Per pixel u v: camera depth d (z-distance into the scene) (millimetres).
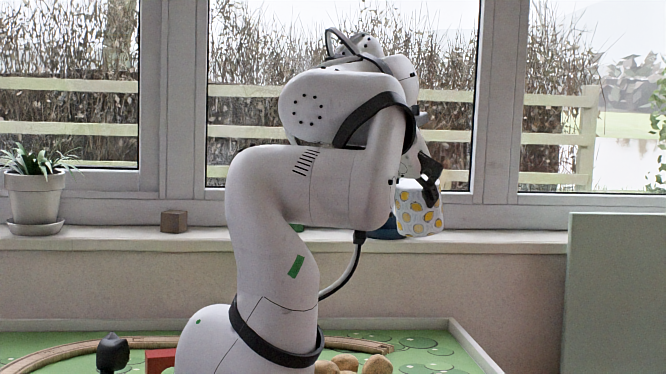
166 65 1757
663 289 1783
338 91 978
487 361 1505
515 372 1828
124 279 1690
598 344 1777
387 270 1759
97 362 1329
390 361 1549
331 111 978
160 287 1701
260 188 905
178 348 955
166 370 1464
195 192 1800
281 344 885
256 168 918
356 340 1621
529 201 1901
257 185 905
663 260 1777
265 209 891
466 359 1575
